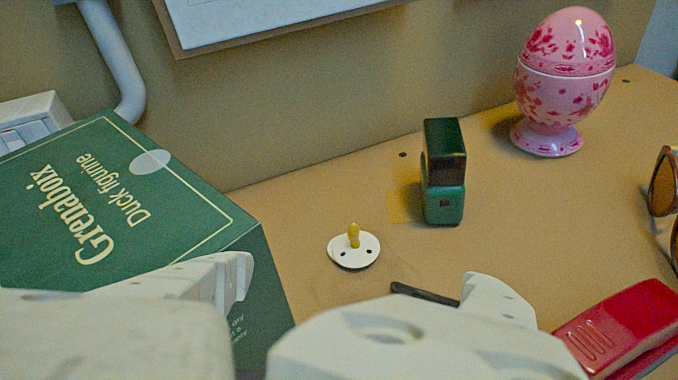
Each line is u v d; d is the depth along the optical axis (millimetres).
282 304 249
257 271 220
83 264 197
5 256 207
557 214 389
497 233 380
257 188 465
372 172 464
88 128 295
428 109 498
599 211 386
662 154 371
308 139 462
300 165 479
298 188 457
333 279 361
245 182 466
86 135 288
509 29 472
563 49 379
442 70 472
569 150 448
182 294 70
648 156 435
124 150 268
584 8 381
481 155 466
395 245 382
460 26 446
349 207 426
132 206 225
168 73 368
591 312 262
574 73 381
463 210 381
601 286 329
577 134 458
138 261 195
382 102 468
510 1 450
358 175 463
